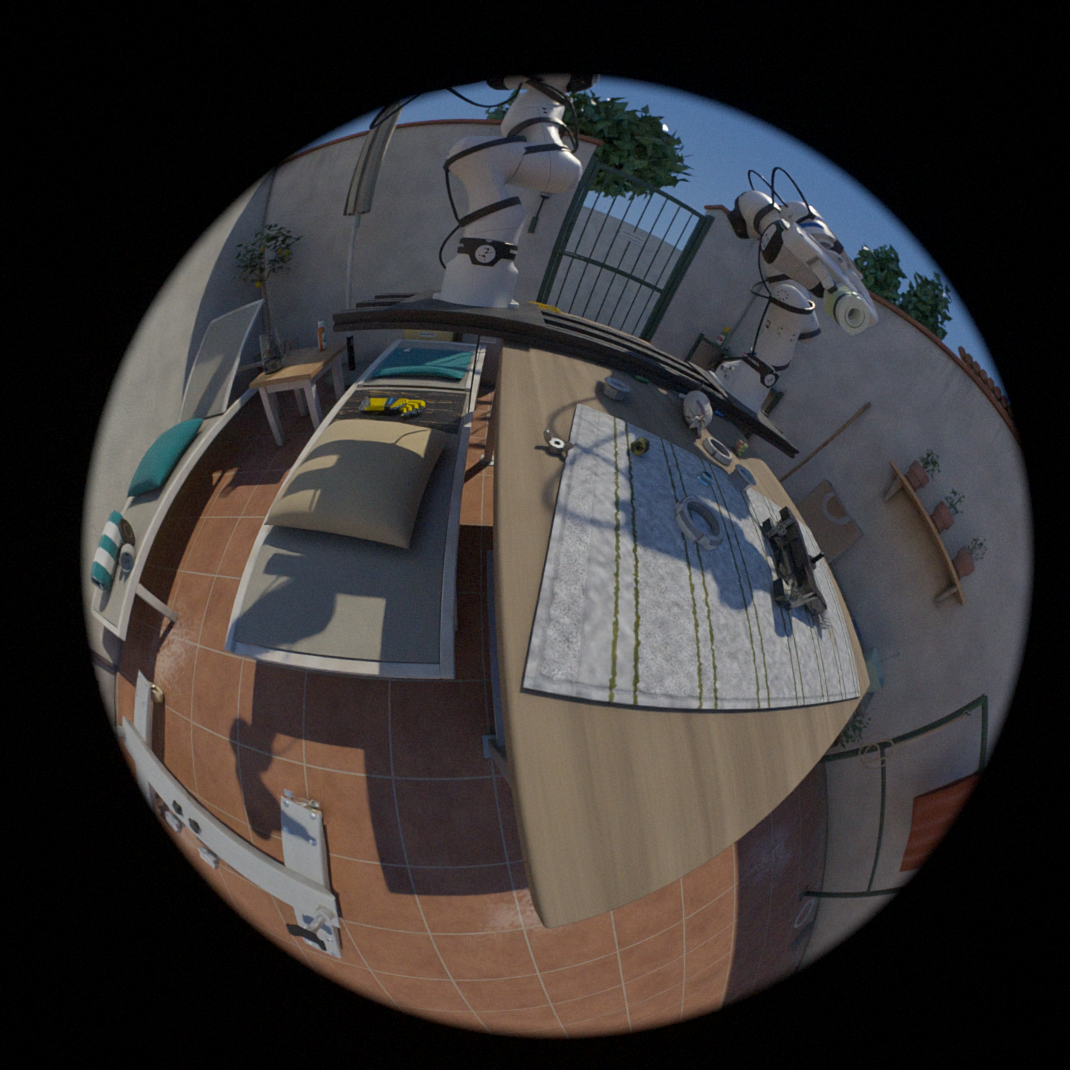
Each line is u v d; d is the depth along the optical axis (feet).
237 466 2.629
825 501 3.100
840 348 2.763
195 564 1.691
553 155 0.444
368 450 1.889
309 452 1.775
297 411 3.667
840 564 3.627
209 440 1.695
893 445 2.280
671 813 0.378
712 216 2.623
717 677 0.564
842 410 3.210
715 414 1.847
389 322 1.106
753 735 0.514
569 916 0.218
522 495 0.696
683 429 1.340
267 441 3.093
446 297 1.229
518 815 0.352
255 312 1.568
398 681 2.317
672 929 1.145
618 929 1.189
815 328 1.237
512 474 0.727
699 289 4.528
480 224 0.826
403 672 1.565
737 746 0.489
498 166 0.472
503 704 0.474
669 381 1.704
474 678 2.590
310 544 1.719
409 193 1.822
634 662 0.528
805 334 1.316
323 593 1.589
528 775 0.373
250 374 3.204
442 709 2.323
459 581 3.100
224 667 1.470
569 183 0.665
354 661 1.476
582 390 1.191
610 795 0.382
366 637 1.567
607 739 0.442
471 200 0.688
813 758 0.506
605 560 0.647
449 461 2.632
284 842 0.678
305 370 2.380
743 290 4.289
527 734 0.412
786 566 0.853
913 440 1.825
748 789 0.428
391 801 1.654
